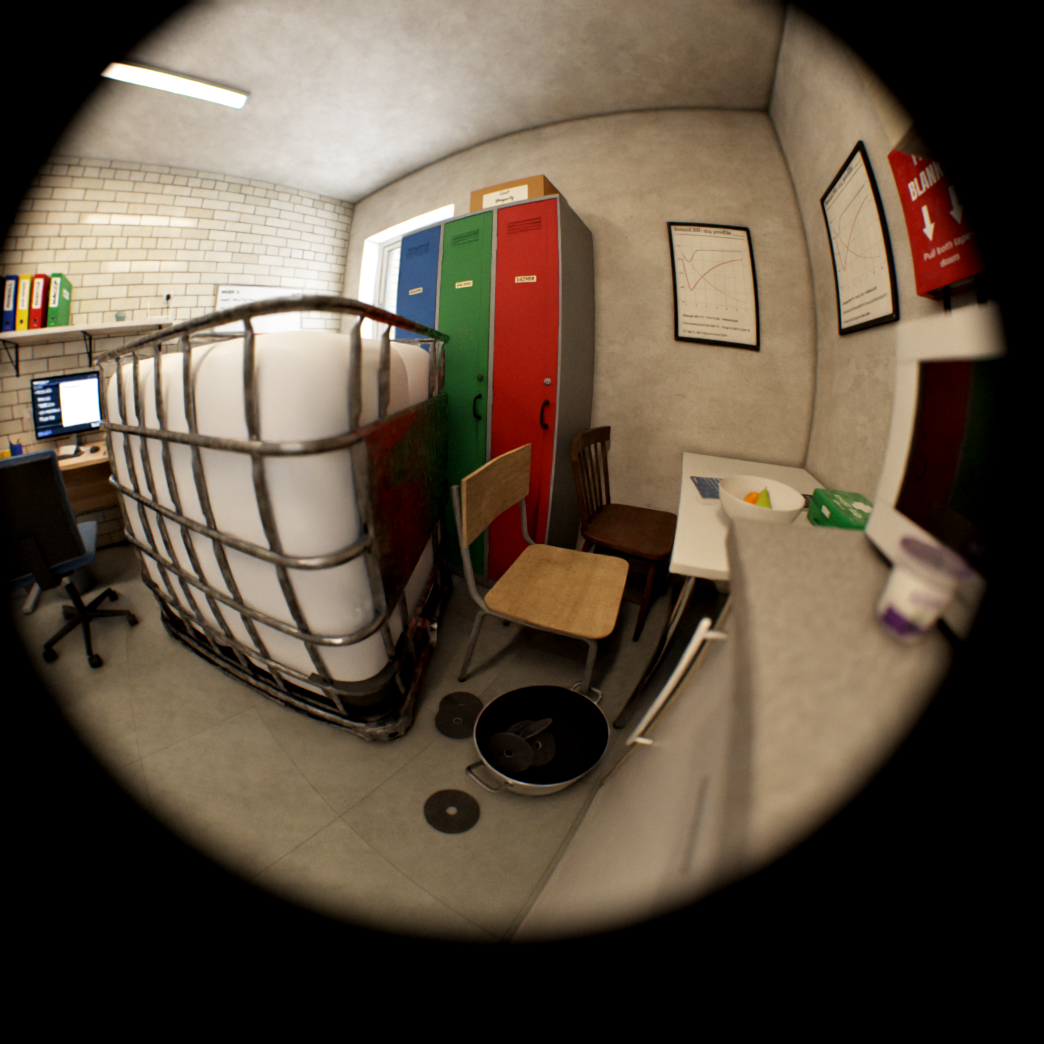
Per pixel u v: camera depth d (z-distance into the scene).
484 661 1.032
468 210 1.802
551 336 1.185
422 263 1.474
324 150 1.467
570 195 1.444
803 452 0.999
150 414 0.494
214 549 0.496
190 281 1.401
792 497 0.545
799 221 0.797
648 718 0.308
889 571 0.122
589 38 0.620
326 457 0.515
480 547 1.509
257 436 0.444
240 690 0.607
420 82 0.978
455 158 1.787
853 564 0.160
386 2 0.412
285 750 0.457
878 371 0.435
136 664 0.436
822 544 0.214
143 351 1.194
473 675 0.954
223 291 1.657
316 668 0.531
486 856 0.254
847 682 0.062
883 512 0.155
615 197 1.318
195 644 0.623
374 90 0.983
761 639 0.132
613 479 1.577
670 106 0.950
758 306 1.038
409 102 1.144
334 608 0.541
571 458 1.174
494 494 0.930
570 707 0.699
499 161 1.620
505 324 1.281
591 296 1.450
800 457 1.010
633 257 1.348
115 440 0.524
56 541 0.304
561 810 0.384
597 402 1.575
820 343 0.850
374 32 0.567
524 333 1.243
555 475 1.270
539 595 0.841
